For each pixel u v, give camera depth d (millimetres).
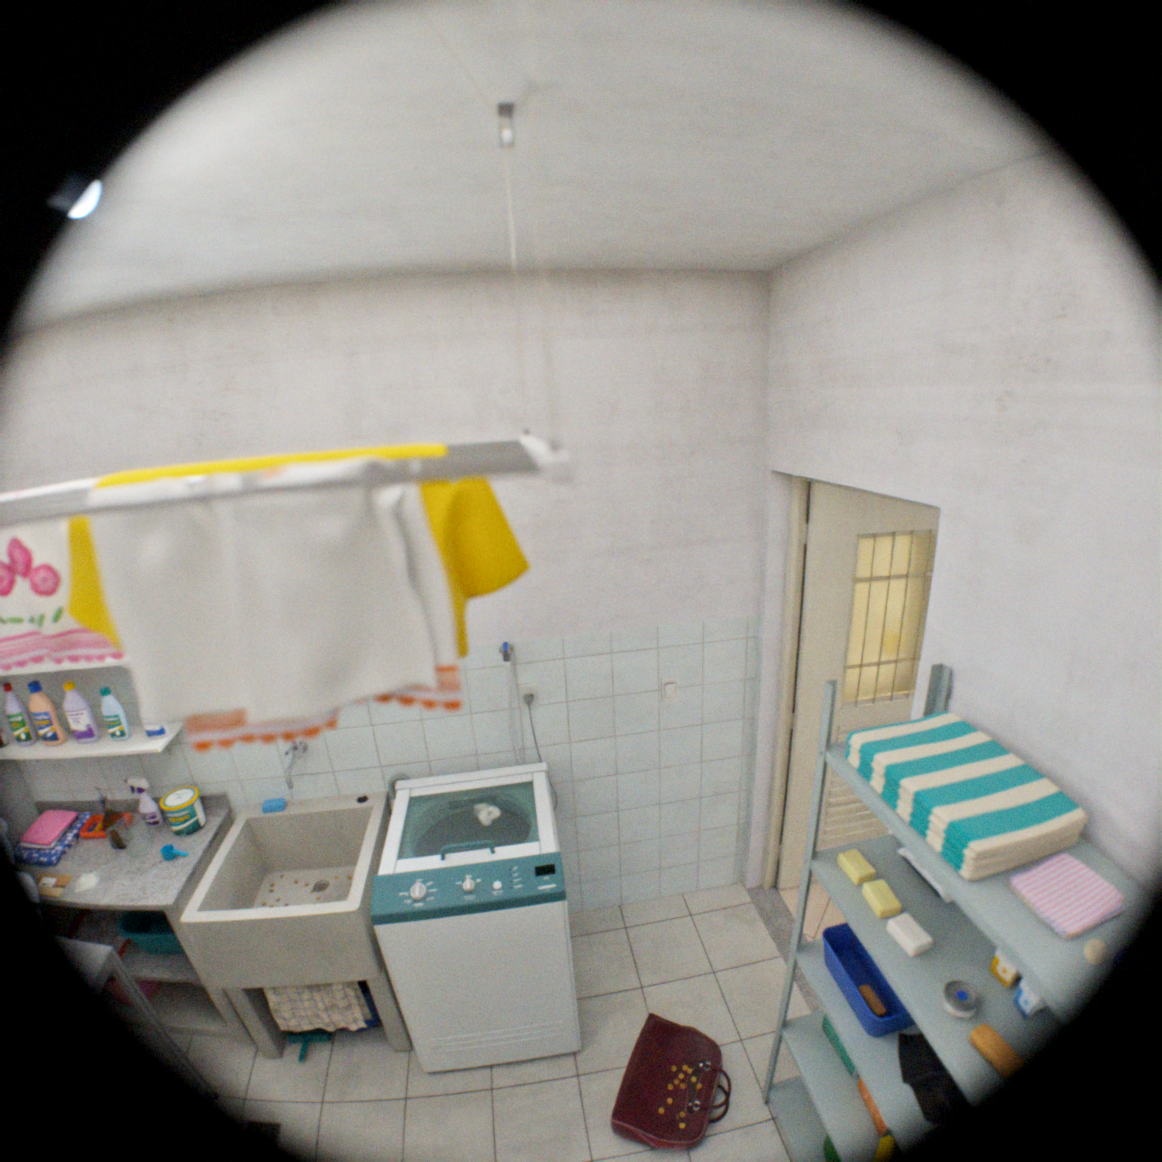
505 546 799
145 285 1457
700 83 738
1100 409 862
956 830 904
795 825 2627
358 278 1755
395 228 1314
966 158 932
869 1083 1129
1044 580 1026
